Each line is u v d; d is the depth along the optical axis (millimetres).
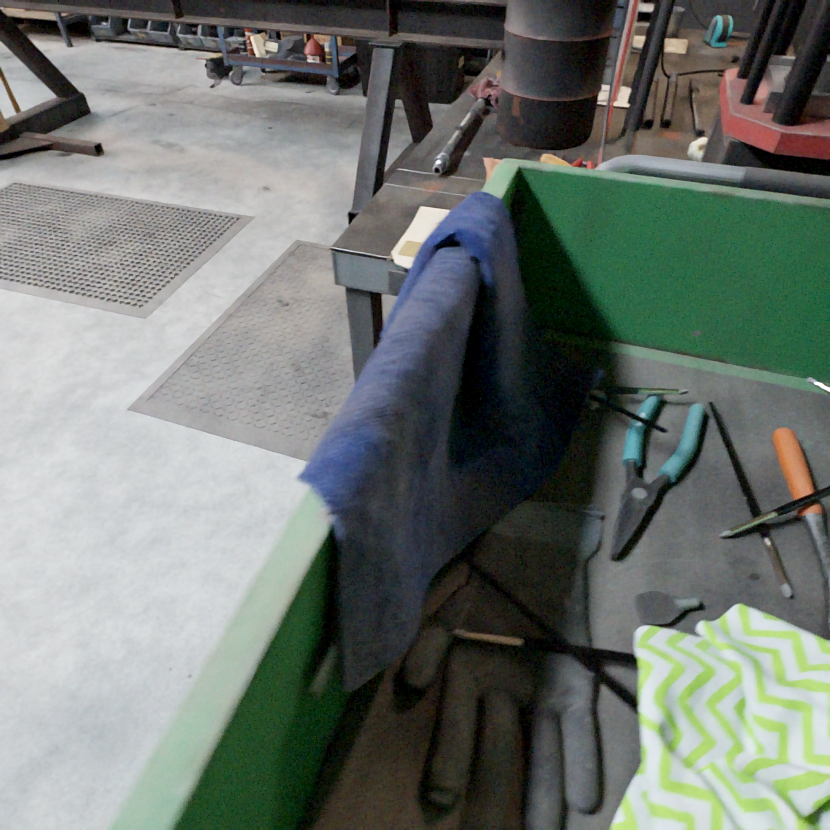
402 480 312
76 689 1321
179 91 4276
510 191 510
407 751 342
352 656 279
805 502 438
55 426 1900
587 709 350
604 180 504
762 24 829
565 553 427
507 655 374
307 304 2362
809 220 473
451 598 405
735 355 576
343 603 268
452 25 2465
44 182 3197
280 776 269
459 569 425
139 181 3201
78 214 2917
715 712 341
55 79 3676
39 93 4259
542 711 348
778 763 310
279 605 227
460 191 1068
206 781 194
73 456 1809
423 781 331
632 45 1586
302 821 321
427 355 333
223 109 4002
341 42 4617
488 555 424
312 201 3022
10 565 1543
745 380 567
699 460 497
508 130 1214
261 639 218
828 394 553
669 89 1414
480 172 1125
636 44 1755
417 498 365
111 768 1210
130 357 2144
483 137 1250
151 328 2267
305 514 257
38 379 2061
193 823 192
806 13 3526
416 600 336
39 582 1508
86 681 1334
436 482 406
